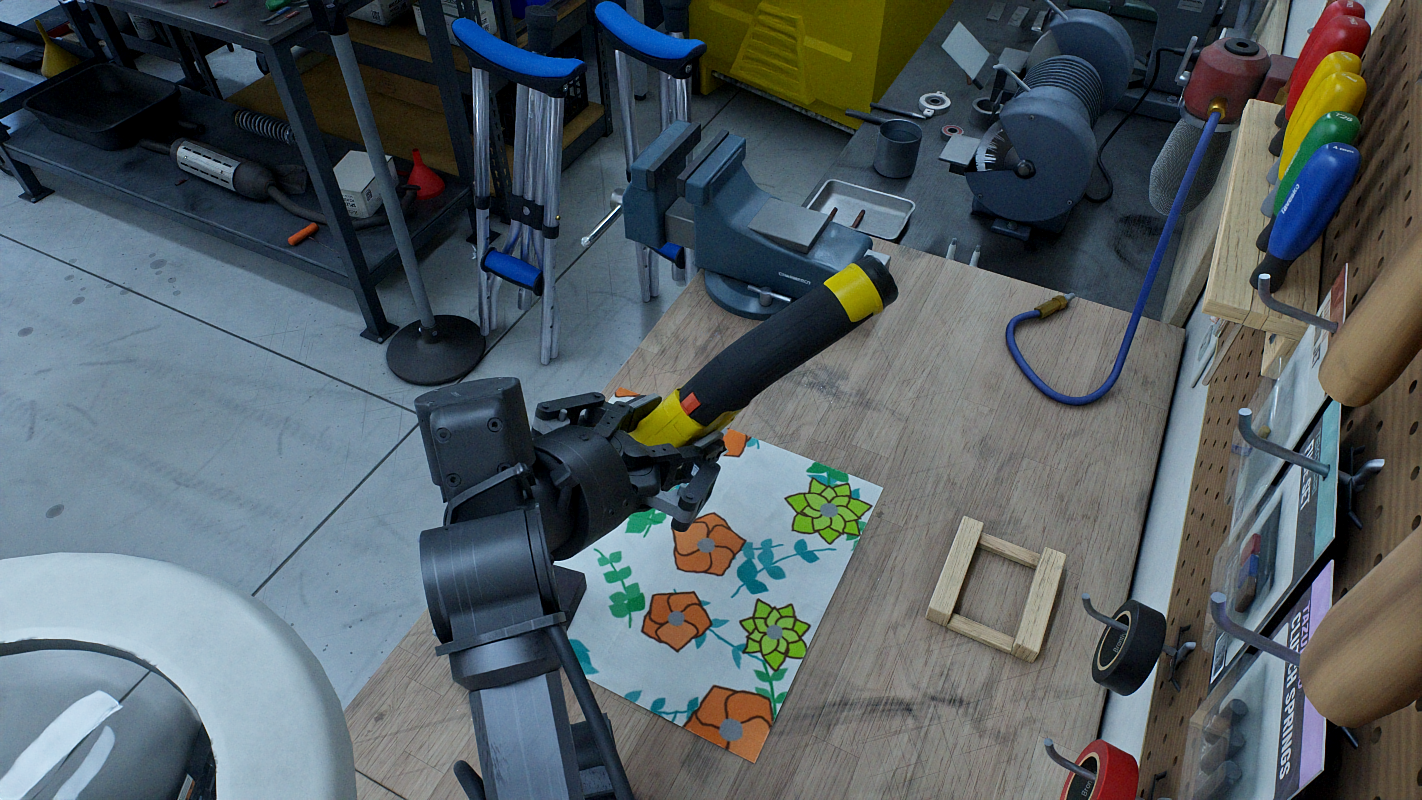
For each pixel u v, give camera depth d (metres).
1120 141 1.646
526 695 0.413
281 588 1.927
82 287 2.594
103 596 0.312
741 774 0.779
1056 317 1.175
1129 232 1.462
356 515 2.056
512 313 2.519
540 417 0.619
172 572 0.327
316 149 2.034
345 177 2.461
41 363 2.386
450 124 2.451
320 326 2.483
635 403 0.665
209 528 2.031
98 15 2.870
